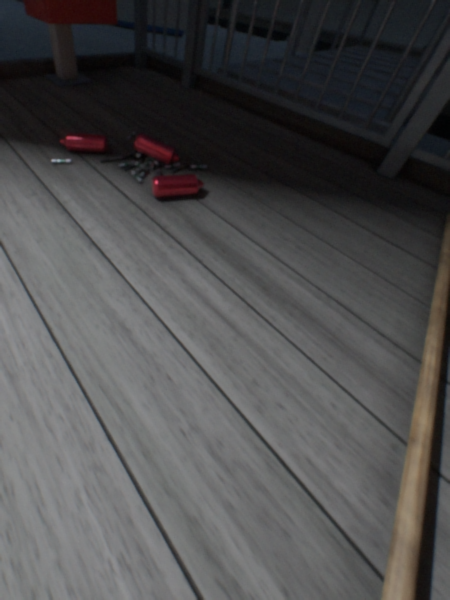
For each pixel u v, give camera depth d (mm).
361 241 697
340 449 365
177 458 339
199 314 491
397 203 858
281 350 458
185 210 711
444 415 411
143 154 910
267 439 364
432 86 811
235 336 468
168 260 578
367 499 331
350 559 293
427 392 401
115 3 1146
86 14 1085
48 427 348
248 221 707
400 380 443
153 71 1736
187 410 379
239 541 294
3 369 391
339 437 375
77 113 1114
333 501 326
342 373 441
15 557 270
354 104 1239
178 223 670
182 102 1350
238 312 503
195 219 689
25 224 609
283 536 300
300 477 339
